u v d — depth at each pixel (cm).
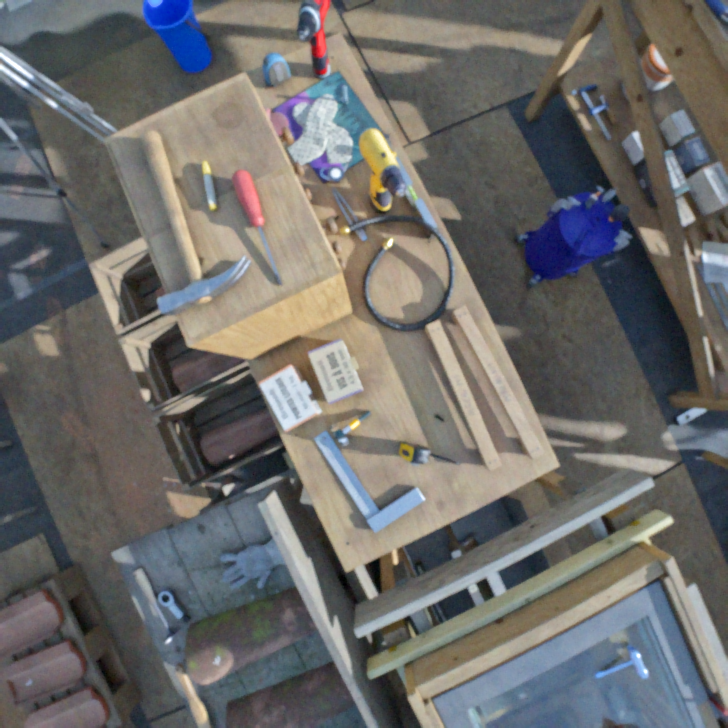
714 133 101.6
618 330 167.0
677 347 167.8
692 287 128.1
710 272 147.1
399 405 80.7
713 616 160.7
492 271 167.8
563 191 171.0
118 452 162.5
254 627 85.4
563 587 79.1
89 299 165.8
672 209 122.1
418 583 80.6
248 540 91.7
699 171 140.9
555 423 164.7
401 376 81.0
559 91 158.1
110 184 168.6
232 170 52.3
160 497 161.7
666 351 167.6
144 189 52.1
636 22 175.0
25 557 159.7
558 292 167.6
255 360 81.0
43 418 163.0
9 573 159.3
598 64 151.4
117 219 167.8
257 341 66.7
